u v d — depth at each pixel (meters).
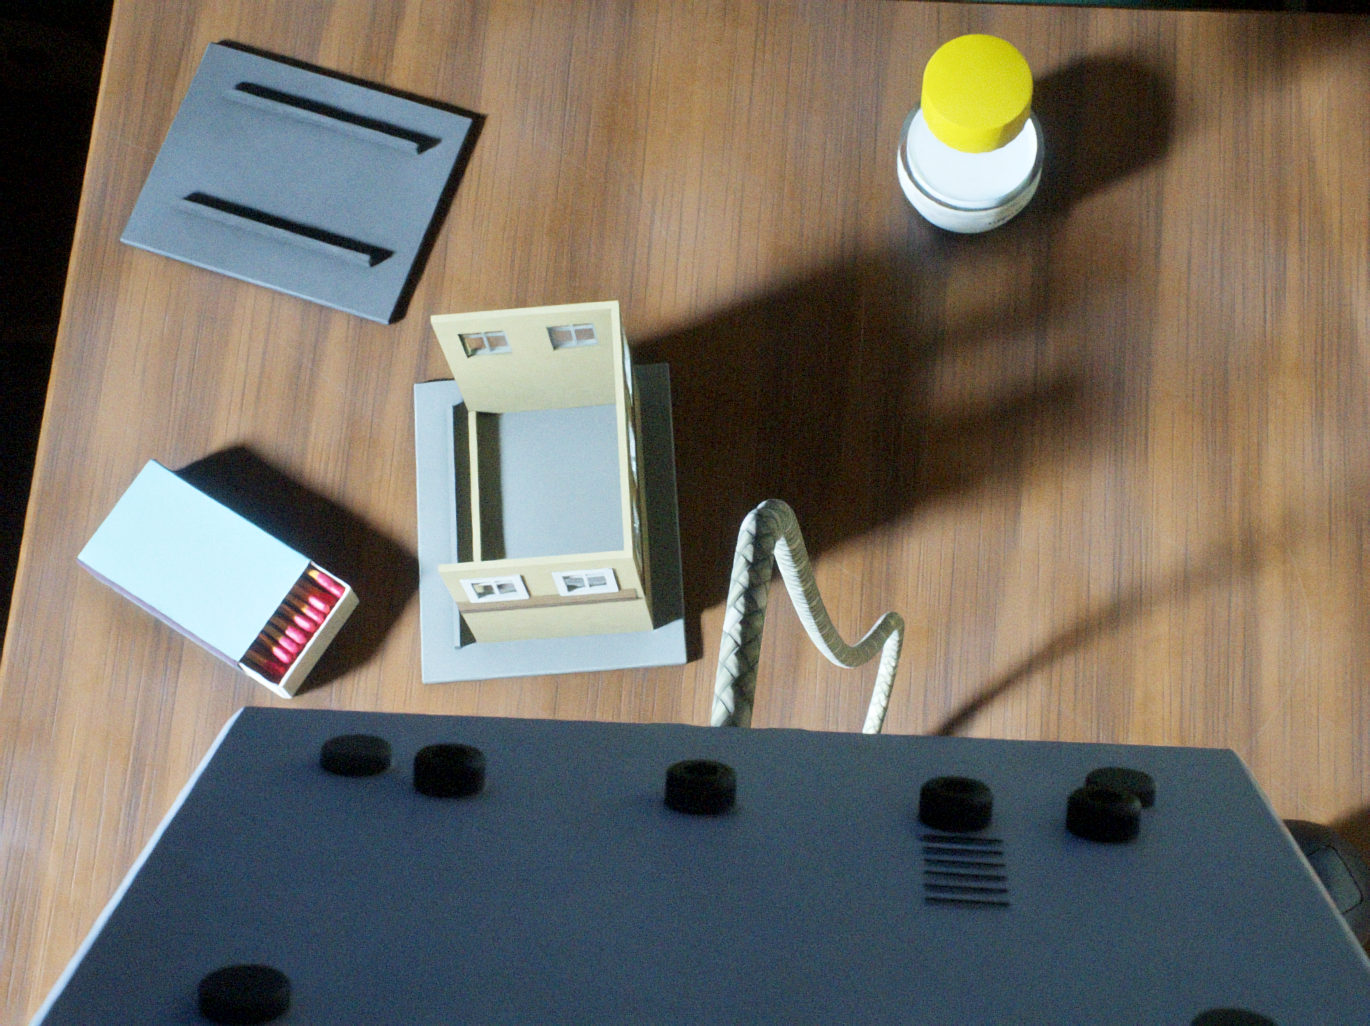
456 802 0.197
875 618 0.687
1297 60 0.734
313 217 0.735
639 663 0.684
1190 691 0.675
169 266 0.736
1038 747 0.216
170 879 0.178
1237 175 0.723
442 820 0.193
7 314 1.294
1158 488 0.694
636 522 0.649
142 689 0.695
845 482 0.701
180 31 0.762
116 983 0.161
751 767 0.208
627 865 0.185
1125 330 0.710
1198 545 0.688
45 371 1.550
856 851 0.190
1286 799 0.664
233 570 0.688
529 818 0.194
